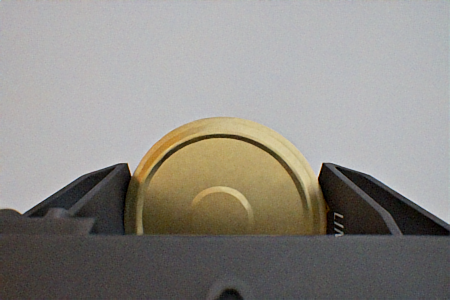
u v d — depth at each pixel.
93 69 0.193
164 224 0.095
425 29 0.192
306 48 0.193
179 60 0.193
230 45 0.191
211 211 0.093
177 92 0.199
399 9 0.188
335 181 0.091
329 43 0.193
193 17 0.185
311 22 0.189
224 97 0.202
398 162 0.221
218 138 0.094
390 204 0.085
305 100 0.204
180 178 0.095
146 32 0.187
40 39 0.186
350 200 0.081
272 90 0.201
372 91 0.204
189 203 0.094
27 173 0.214
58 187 0.218
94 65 0.192
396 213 0.085
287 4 0.185
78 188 0.090
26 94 0.197
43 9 0.181
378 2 0.186
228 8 0.184
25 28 0.184
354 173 0.093
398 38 0.193
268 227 0.091
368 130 0.212
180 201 0.095
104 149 0.210
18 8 0.181
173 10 0.184
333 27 0.190
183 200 0.094
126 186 0.103
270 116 0.207
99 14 0.183
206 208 0.093
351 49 0.195
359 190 0.078
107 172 0.098
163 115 0.204
